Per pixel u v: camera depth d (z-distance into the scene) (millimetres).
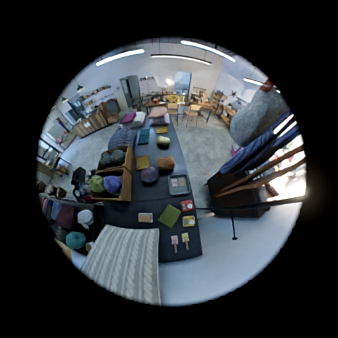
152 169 452
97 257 111
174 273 174
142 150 594
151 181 445
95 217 299
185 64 1581
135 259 156
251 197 429
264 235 167
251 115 146
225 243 310
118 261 128
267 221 247
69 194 1160
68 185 1281
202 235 562
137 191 452
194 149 1908
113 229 278
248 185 242
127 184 411
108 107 2721
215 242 371
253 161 193
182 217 393
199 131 2289
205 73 1918
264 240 140
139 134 677
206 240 446
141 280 89
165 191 459
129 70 1501
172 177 490
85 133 2292
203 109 3465
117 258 138
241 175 557
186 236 337
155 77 2153
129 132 570
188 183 455
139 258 164
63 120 1540
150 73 1907
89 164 1673
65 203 306
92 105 2261
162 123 742
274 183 430
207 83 2457
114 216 367
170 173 511
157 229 352
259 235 195
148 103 1868
